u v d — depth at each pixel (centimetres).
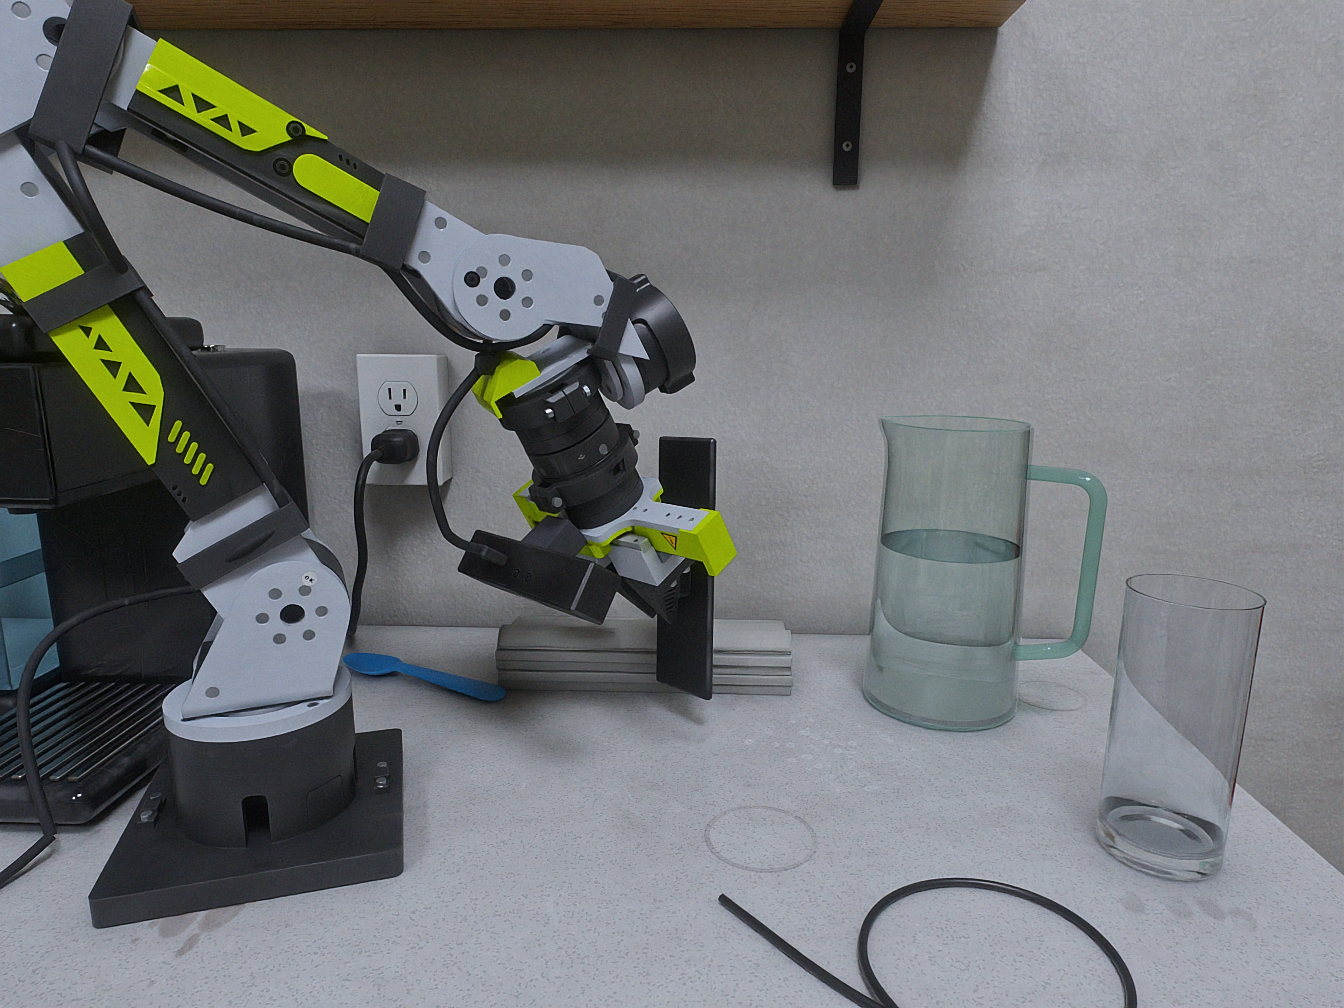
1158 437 75.1
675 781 53.7
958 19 66.4
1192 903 42.6
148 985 36.8
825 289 73.4
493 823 49.0
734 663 65.6
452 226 43.6
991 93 69.7
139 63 37.0
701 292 73.8
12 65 34.9
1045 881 44.2
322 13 66.2
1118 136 70.0
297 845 44.1
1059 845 47.3
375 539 79.6
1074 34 68.6
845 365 74.7
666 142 71.4
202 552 41.6
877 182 71.4
